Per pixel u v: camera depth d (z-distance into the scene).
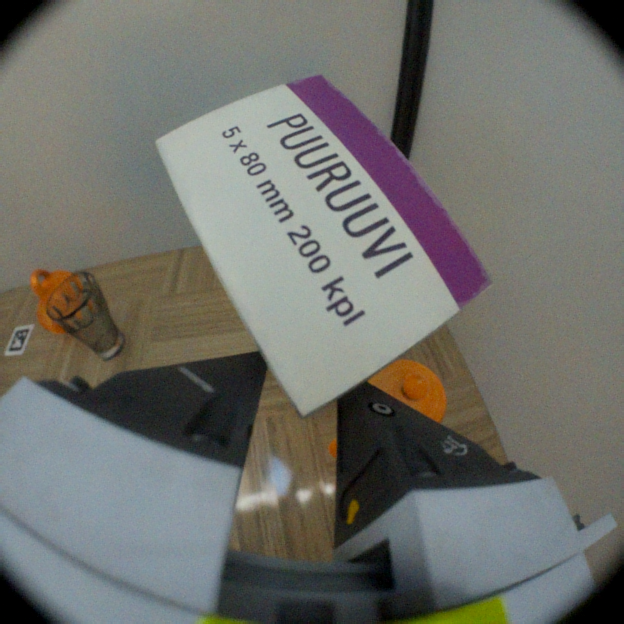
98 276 0.461
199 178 0.078
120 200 0.396
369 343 0.073
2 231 0.331
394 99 0.354
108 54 0.207
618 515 0.087
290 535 0.220
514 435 0.252
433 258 0.078
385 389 0.234
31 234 0.370
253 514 0.233
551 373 0.203
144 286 0.442
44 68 0.171
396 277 0.076
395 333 0.073
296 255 0.075
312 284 0.074
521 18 0.110
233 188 0.078
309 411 0.069
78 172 0.328
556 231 0.182
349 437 0.071
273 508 0.239
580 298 0.165
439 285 0.076
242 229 0.076
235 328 0.389
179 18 0.203
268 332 0.072
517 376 0.253
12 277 0.419
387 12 0.235
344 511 0.058
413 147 0.394
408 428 0.062
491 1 0.125
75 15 0.133
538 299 0.218
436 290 0.076
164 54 0.239
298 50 0.279
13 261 0.392
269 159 0.080
